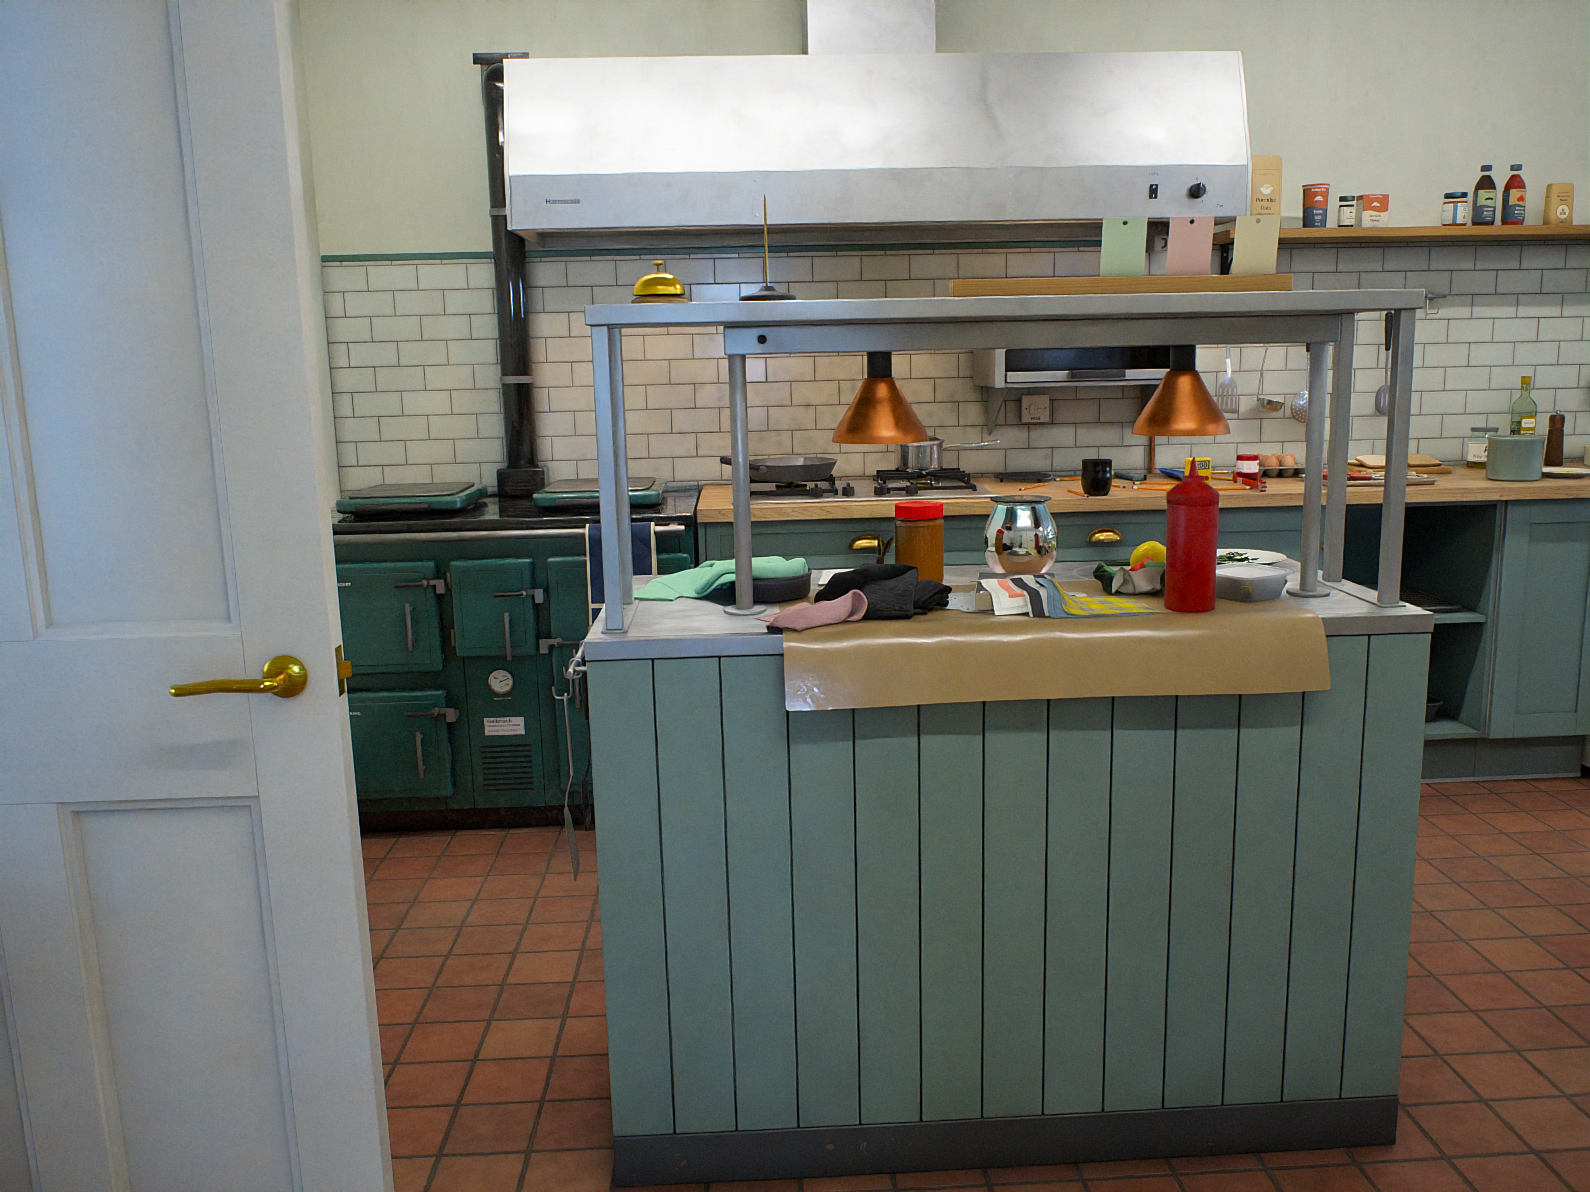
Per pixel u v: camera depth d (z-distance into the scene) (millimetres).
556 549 3554
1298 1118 2134
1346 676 1999
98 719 1538
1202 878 2049
